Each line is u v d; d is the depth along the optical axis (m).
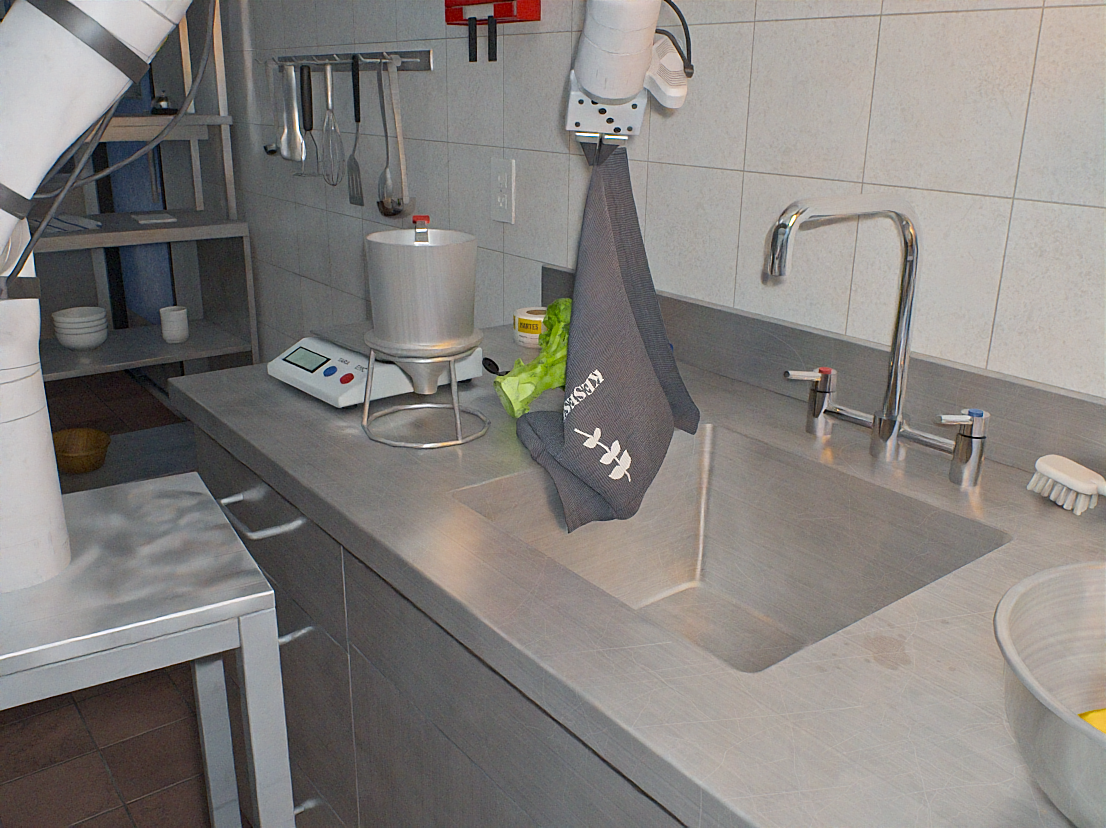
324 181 2.458
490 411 1.270
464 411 1.266
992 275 1.106
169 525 0.889
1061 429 1.054
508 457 1.113
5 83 0.650
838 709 0.666
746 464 1.208
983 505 1.003
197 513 0.915
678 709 0.664
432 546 0.894
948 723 0.653
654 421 1.147
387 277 1.094
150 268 4.084
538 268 1.800
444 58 1.921
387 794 1.087
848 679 0.701
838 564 1.120
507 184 1.821
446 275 1.094
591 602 0.801
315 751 1.261
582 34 0.930
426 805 1.006
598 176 1.069
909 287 1.067
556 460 1.086
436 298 1.098
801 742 0.632
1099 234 1.005
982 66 1.071
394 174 2.165
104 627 0.720
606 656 0.725
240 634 0.774
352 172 2.213
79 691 2.157
